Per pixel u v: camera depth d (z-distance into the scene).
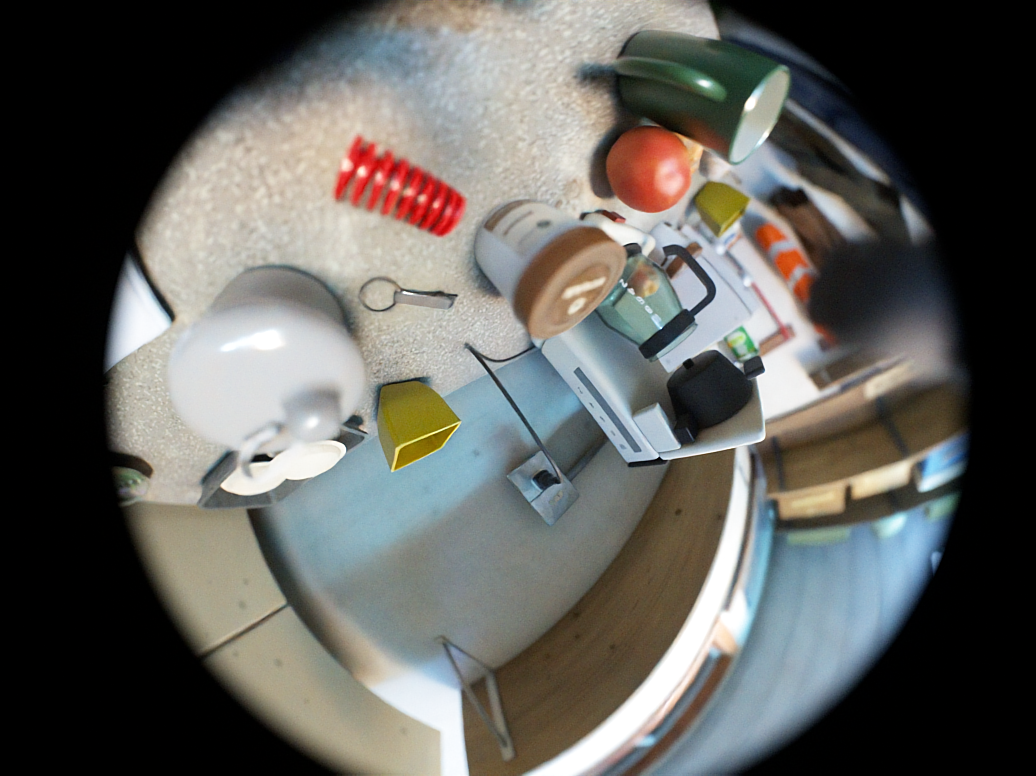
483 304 0.191
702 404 0.174
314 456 0.098
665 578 0.185
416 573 0.189
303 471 0.091
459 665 0.108
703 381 0.171
